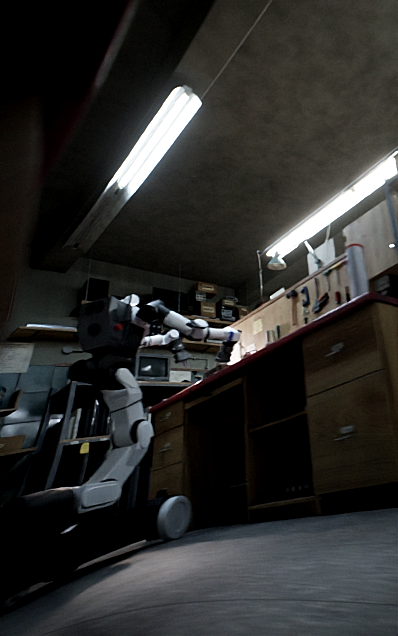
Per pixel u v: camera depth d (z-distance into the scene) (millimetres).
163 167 3882
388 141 4055
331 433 1824
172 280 5690
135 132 3193
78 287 4829
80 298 4782
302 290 3097
